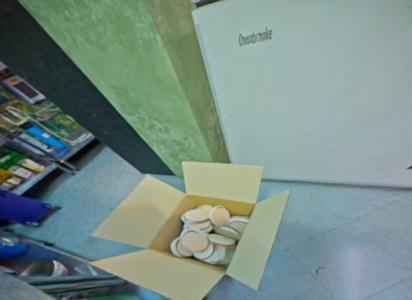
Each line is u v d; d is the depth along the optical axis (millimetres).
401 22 313
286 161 778
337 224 771
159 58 469
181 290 338
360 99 454
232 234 642
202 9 358
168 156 977
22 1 416
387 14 307
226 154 1078
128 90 597
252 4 334
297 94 480
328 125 551
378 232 712
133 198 556
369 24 324
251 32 375
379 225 728
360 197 825
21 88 1426
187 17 486
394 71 382
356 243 705
